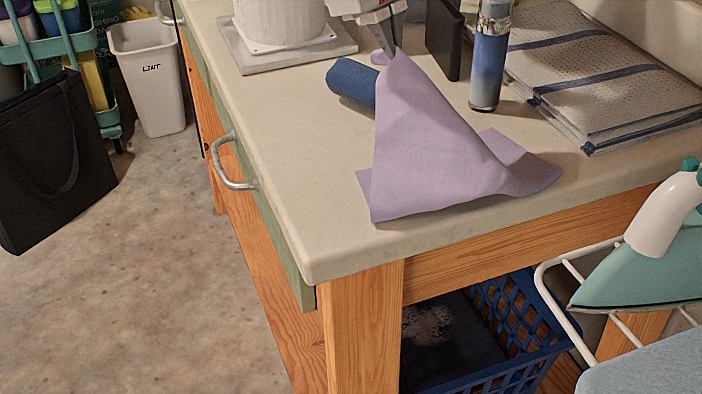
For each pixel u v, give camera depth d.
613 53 0.894
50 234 1.990
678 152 0.761
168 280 1.842
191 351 1.657
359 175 0.738
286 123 0.823
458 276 0.841
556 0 1.075
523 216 0.718
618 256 0.583
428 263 0.802
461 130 0.643
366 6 0.604
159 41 2.346
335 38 0.957
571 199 0.731
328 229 0.675
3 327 1.729
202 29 1.025
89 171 2.040
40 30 2.121
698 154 0.768
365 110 0.841
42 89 1.886
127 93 2.606
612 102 0.804
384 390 0.871
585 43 0.919
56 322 1.738
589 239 0.900
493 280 1.337
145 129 2.339
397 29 0.655
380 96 0.667
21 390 1.582
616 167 0.741
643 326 1.039
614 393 0.524
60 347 1.676
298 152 0.776
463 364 1.288
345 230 0.673
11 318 1.752
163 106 2.290
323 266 0.649
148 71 2.181
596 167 0.742
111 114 2.226
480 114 0.828
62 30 1.980
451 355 1.307
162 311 1.758
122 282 1.841
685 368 0.540
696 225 0.586
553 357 1.136
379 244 0.661
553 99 0.809
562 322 0.603
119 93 2.607
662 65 0.909
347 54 0.951
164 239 1.968
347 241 0.661
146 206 2.085
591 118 0.776
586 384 0.533
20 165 1.827
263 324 1.717
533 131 0.797
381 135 0.669
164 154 2.292
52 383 1.595
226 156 1.917
